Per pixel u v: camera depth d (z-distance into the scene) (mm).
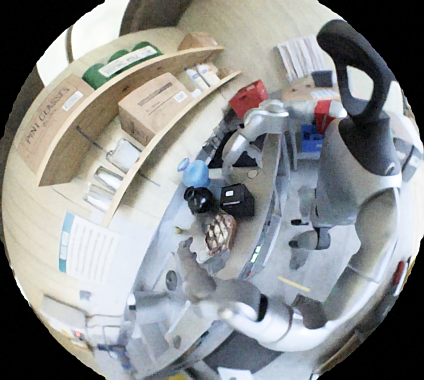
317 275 468
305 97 439
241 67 686
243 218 385
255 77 736
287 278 629
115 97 248
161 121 351
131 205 515
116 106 304
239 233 363
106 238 400
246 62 612
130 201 509
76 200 286
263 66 583
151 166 577
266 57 480
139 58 206
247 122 179
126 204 494
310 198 384
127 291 449
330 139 120
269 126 171
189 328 217
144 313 219
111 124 367
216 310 75
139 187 541
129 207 507
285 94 621
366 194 50
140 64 206
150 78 341
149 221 599
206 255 397
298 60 327
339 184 104
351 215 94
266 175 411
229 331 540
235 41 421
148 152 337
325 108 115
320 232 277
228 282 103
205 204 451
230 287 92
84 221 313
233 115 1050
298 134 1021
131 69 194
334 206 125
